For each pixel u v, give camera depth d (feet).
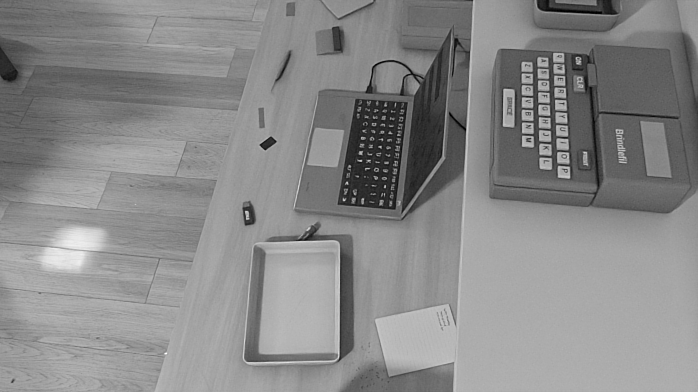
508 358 1.760
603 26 2.360
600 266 1.893
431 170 3.475
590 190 1.911
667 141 1.920
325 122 4.371
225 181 4.213
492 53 2.372
